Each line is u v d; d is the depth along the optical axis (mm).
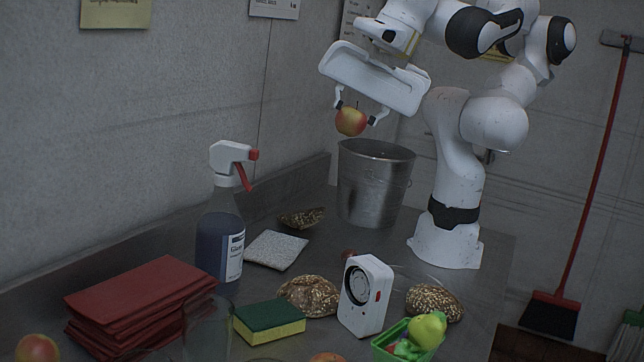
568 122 1933
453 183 1054
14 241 619
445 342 809
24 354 550
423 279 1025
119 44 710
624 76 1789
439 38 896
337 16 1383
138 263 839
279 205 1293
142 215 860
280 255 1024
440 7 881
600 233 1961
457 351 787
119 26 693
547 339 2149
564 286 2011
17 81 567
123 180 795
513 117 950
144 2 724
